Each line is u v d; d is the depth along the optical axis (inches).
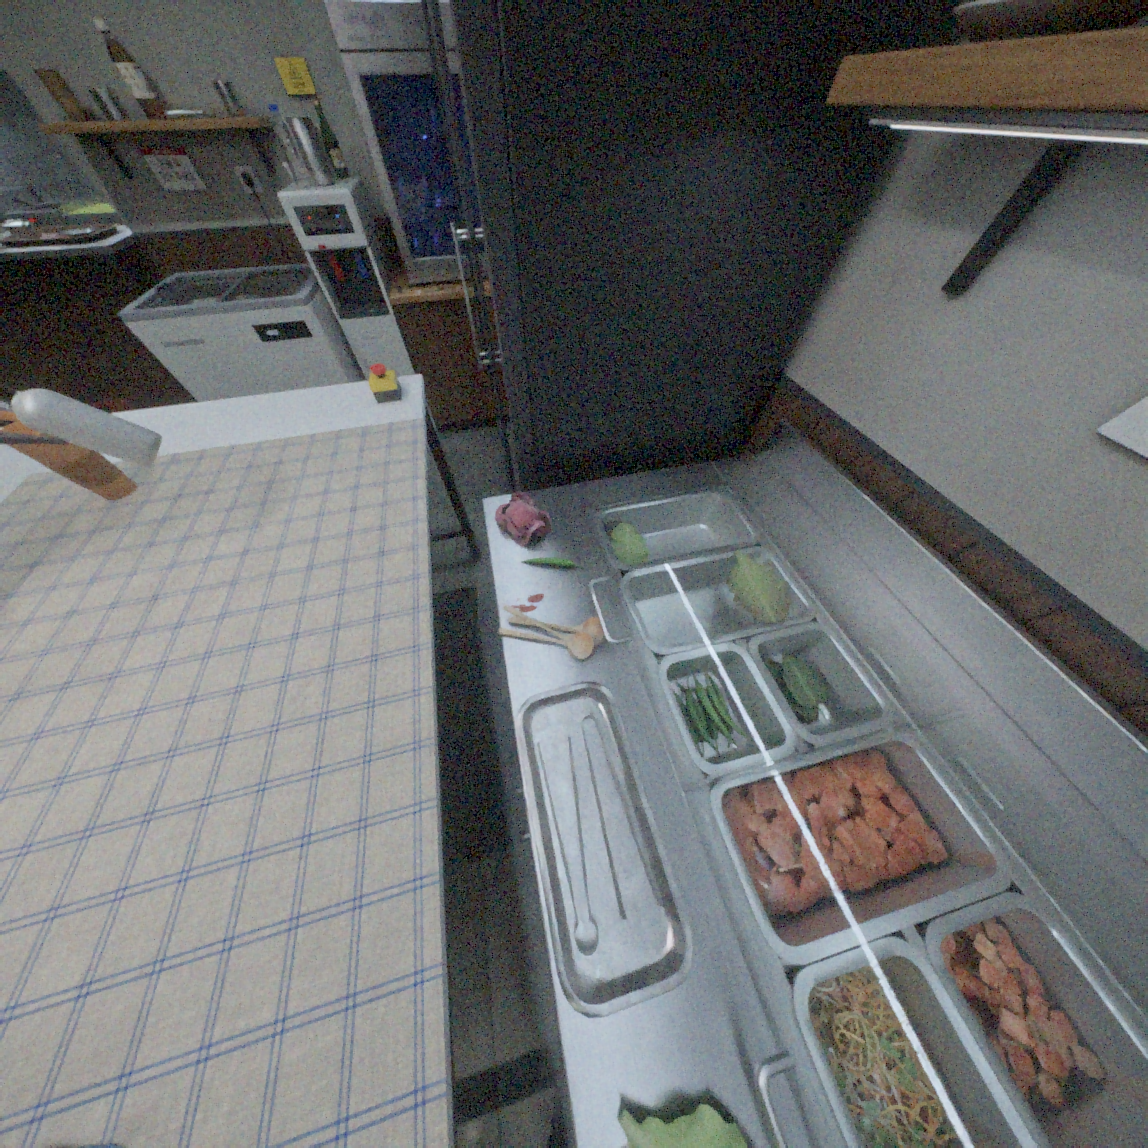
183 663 19.46
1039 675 17.04
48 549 24.61
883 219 20.39
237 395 67.88
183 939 13.03
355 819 15.13
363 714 17.71
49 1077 11.22
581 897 14.50
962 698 19.06
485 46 13.27
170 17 49.16
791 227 20.30
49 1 46.55
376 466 29.64
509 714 50.34
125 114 52.15
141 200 61.44
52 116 53.21
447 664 54.91
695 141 16.55
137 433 19.37
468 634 57.92
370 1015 11.89
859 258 22.01
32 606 21.82
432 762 16.38
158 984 12.38
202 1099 10.93
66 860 14.45
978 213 16.70
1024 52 9.65
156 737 17.20
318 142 53.39
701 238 19.75
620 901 13.52
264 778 16.10
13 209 113.88
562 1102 30.90
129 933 13.15
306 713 17.78
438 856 14.58
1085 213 13.90
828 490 26.14
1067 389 15.17
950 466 19.62
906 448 21.54
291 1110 10.79
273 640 20.21
